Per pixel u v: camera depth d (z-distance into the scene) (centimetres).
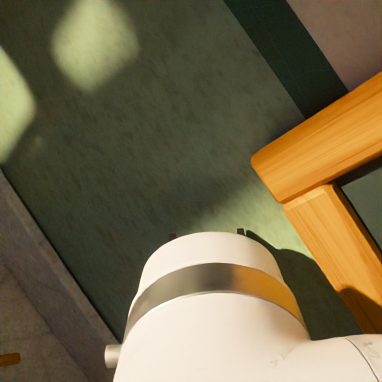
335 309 22.7
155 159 26.0
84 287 38.4
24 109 32.2
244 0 18.4
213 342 11.1
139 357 11.6
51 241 38.5
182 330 11.8
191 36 20.9
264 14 18.1
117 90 25.4
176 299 13.5
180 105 23.1
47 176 34.2
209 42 20.4
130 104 25.3
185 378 10.0
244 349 10.9
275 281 15.2
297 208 18.8
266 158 18.7
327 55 17.4
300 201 18.7
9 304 42.2
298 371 9.9
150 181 27.1
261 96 20.0
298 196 18.8
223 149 22.6
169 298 13.7
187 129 23.5
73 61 26.7
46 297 40.8
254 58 19.4
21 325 42.0
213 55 20.6
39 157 33.7
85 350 40.7
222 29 19.7
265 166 18.9
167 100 23.5
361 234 17.8
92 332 38.0
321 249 19.0
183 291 13.7
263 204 22.6
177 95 22.9
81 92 27.4
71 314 39.0
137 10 22.1
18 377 39.5
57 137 31.1
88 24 24.6
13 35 29.3
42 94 30.1
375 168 16.9
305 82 18.4
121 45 23.8
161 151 25.4
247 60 19.7
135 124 25.7
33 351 41.6
